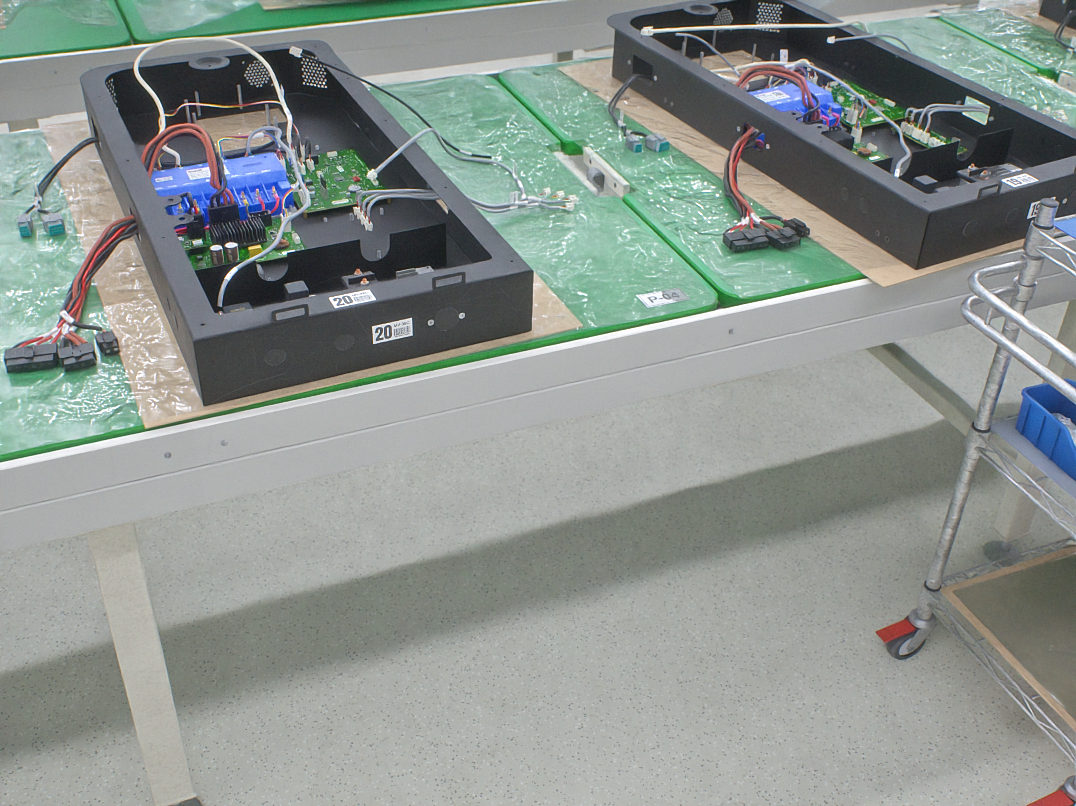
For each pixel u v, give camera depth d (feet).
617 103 7.704
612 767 6.783
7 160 6.816
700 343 5.790
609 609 7.765
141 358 5.257
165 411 4.955
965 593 7.164
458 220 6.046
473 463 8.921
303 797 6.568
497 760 6.799
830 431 9.360
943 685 7.333
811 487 8.808
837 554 8.241
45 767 6.677
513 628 7.609
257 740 6.863
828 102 7.432
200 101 7.437
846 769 6.816
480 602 7.783
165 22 8.703
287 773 6.690
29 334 5.403
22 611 7.608
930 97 7.620
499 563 8.078
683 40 8.470
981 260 6.258
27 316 5.521
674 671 7.362
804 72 7.655
